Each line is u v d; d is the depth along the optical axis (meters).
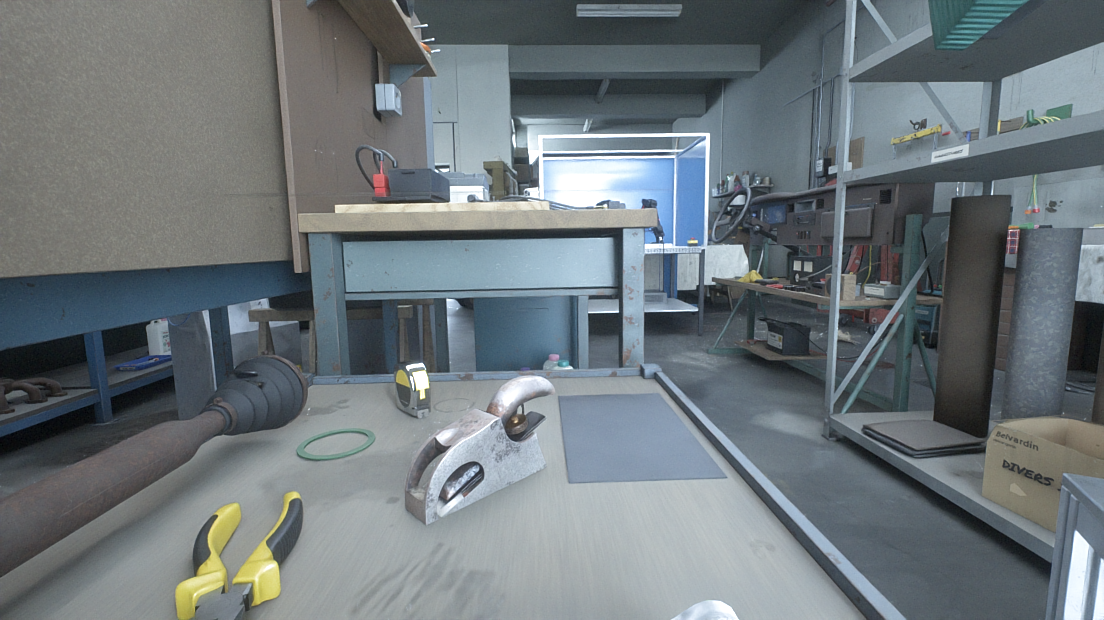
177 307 0.649
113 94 0.492
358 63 1.071
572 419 0.583
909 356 1.971
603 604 0.285
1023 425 1.288
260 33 0.761
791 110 6.044
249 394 0.479
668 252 3.937
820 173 5.269
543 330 1.917
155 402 2.538
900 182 1.817
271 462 0.483
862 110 4.737
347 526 0.370
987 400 1.664
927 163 1.403
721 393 2.527
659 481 0.431
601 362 3.232
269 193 0.777
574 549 0.337
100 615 0.283
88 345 2.181
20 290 0.453
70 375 2.451
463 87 6.728
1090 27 1.344
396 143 1.351
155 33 0.549
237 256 0.690
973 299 1.632
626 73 6.855
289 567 0.323
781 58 6.260
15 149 0.398
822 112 5.395
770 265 6.675
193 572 0.320
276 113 0.803
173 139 0.573
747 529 0.357
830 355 1.887
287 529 0.331
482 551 0.336
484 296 0.859
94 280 0.529
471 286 0.860
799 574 0.308
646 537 0.349
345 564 0.325
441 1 5.478
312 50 0.849
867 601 0.270
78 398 2.111
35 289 0.466
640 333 0.838
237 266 0.781
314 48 0.856
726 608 0.225
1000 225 1.586
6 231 0.390
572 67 6.752
